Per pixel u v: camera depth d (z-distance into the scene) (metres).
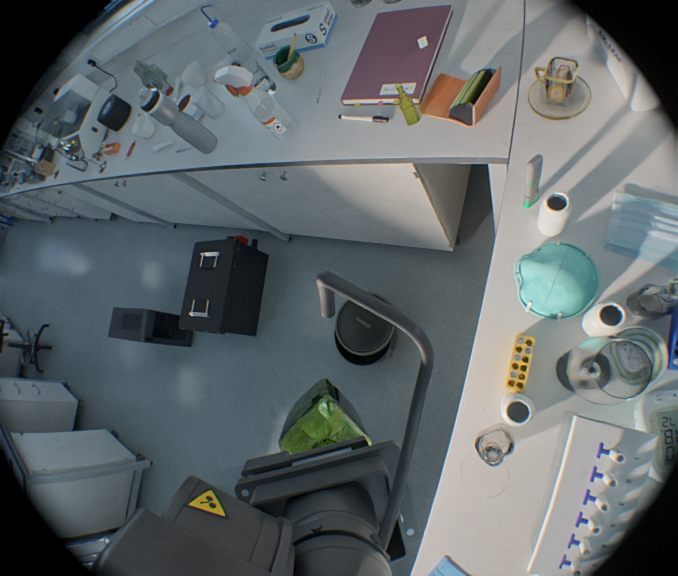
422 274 1.560
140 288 2.642
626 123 0.506
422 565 0.519
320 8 0.859
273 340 1.887
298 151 0.855
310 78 0.900
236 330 1.812
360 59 0.798
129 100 1.517
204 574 0.086
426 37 0.718
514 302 0.546
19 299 4.322
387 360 1.552
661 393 0.408
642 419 0.405
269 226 1.797
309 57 0.924
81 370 2.889
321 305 0.138
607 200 0.505
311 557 0.125
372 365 1.581
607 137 0.519
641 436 0.337
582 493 0.354
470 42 0.686
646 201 0.470
